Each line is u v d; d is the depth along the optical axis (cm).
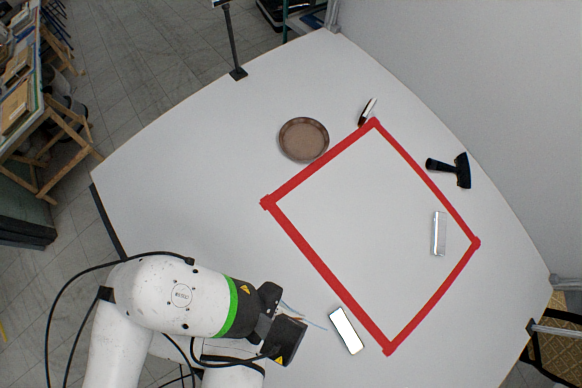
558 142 47.8
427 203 77.2
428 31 65.7
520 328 63.8
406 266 70.9
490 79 58.2
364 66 93.8
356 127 84.3
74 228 142.5
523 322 64.5
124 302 24.4
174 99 174.8
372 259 71.4
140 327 29.8
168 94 176.3
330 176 78.6
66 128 120.8
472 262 71.5
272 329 31.2
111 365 24.7
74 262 135.5
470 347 62.8
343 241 72.8
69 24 217.9
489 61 54.6
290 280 69.1
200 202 74.7
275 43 195.3
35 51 101.3
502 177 75.3
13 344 110.0
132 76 182.9
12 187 111.6
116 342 26.3
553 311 70.0
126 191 74.8
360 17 84.6
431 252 71.4
